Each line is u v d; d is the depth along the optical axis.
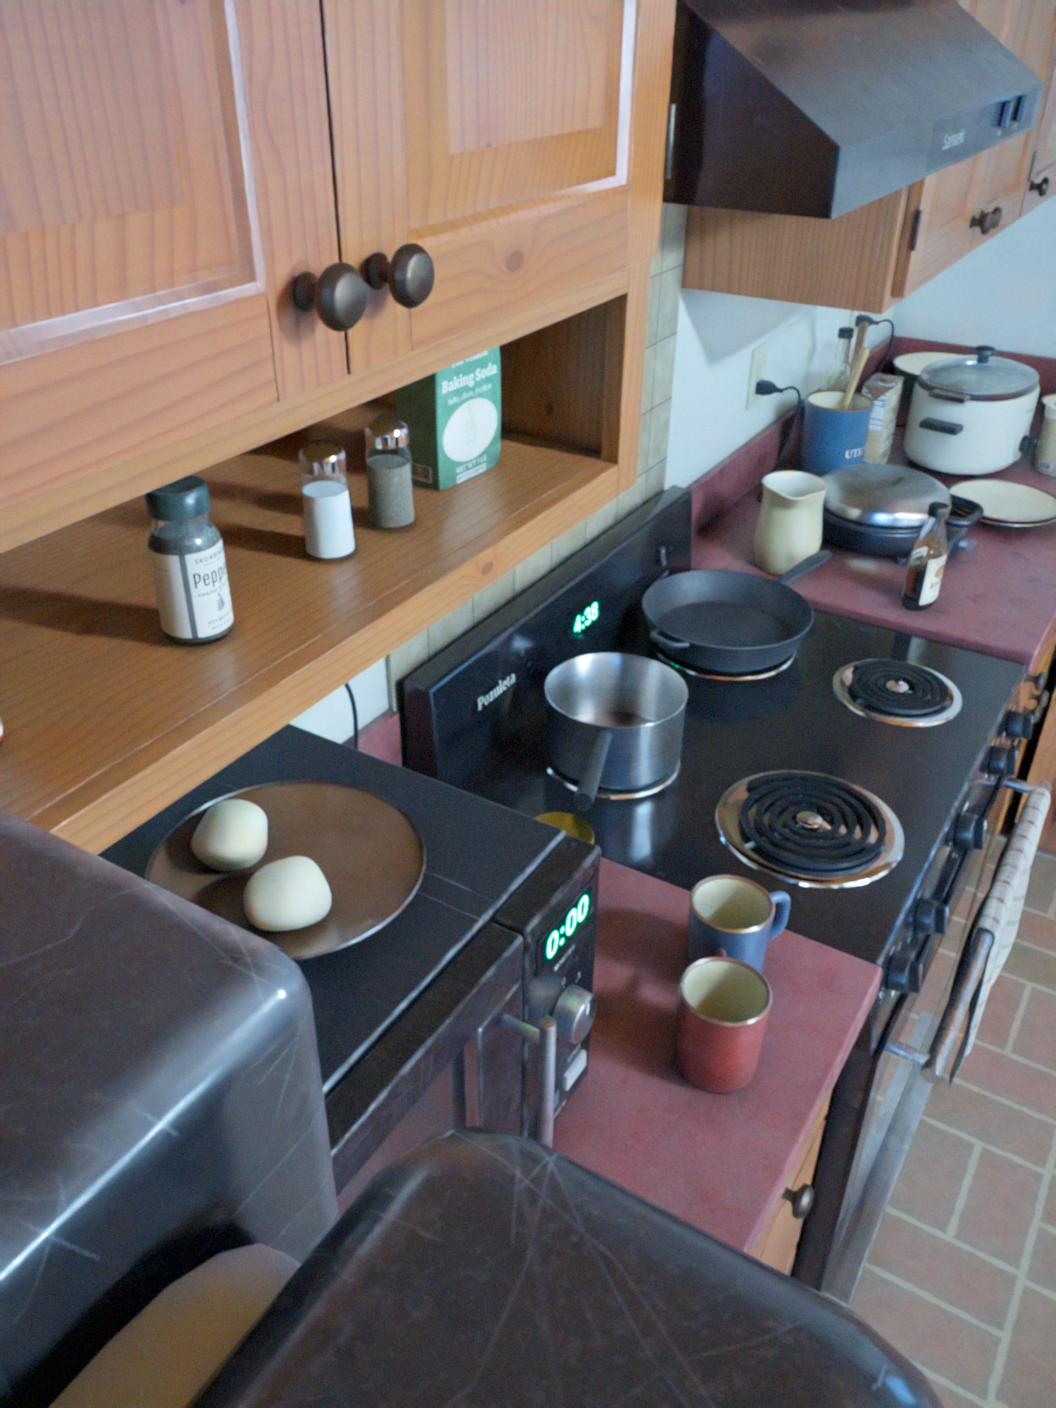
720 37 0.872
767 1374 0.078
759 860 1.339
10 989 0.102
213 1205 0.103
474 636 1.475
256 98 0.538
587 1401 0.077
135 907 0.111
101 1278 0.092
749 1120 1.025
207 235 0.543
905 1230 1.931
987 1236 1.924
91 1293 0.092
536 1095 0.941
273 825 0.906
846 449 2.244
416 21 0.624
